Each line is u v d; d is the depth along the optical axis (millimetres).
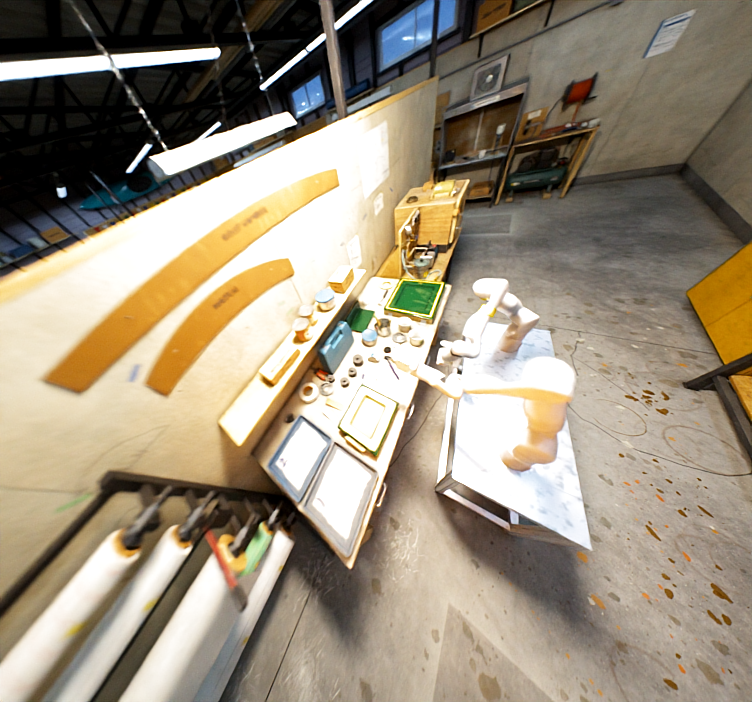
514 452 807
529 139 3189
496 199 3780
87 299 572
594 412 1470
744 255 1431
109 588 517
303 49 3166
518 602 1069
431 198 1945
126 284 630
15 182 3349
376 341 1542
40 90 3185
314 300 1445
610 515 1159
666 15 2273
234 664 1016
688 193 2557
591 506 1200
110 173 6277
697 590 948
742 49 2188
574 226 2800
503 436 978
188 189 7884
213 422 1003
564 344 1836
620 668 890
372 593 1238
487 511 1231
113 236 584
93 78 3329
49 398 558
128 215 6734
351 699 1035
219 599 713
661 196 2666
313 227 1258
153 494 682
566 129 2921
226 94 4042
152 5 2408
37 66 1439
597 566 1067
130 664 947
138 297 656
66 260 527
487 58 3089
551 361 535
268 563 1180
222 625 754
